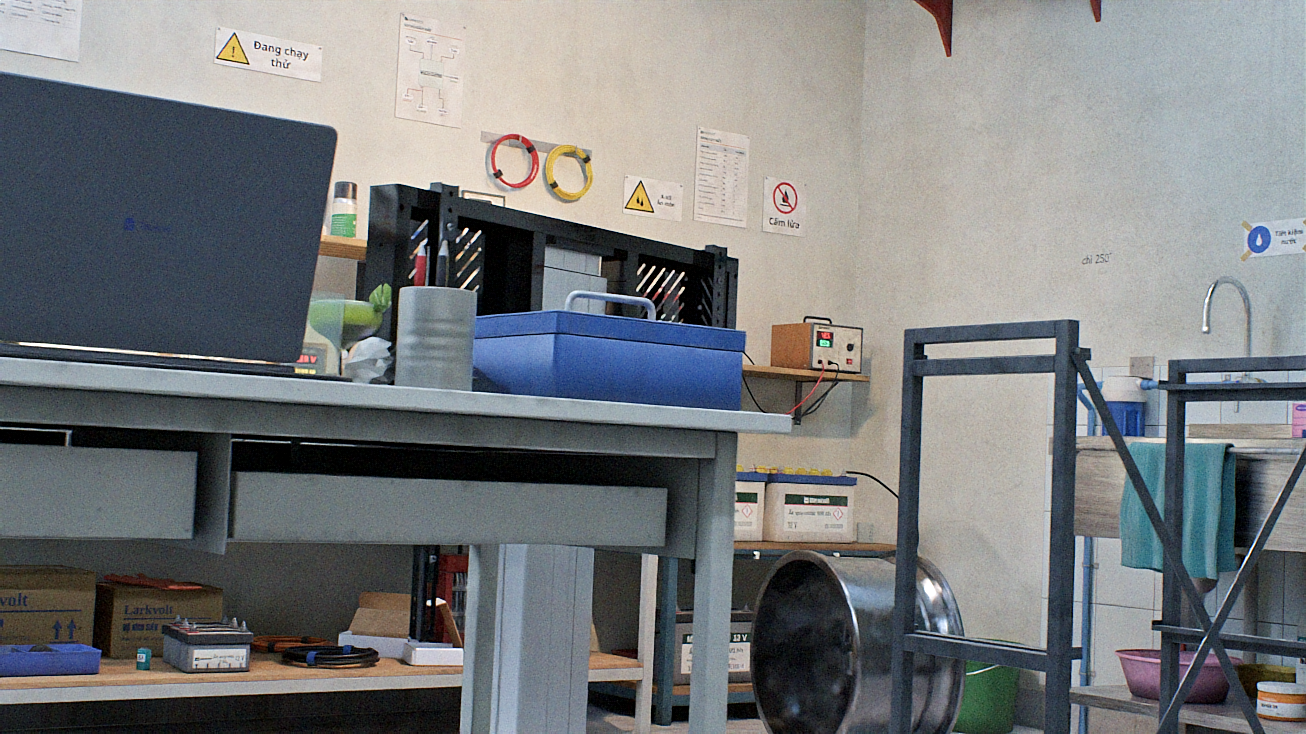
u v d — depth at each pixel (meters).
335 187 4.604
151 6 4.421
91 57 4.328
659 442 1.814
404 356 1.665
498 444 1.701
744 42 5.547
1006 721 4.868
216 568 4.479
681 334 1.836
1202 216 4.684
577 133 5.165
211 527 1.592
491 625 2.252
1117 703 4.122
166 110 1.517
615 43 5.255
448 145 4.910
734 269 3.261
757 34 5.579
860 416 5.726
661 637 4.758
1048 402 5.071
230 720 4.484
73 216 1.493
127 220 1.520
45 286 1.494
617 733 4.560
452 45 4.923
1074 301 5.023
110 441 1.838
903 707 2.396
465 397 1.635
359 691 4.701
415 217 2.678
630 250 3.010
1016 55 5.281
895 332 5.621
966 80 5.446
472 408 1.639
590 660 4.441
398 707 4.767
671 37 5.378
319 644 4.305
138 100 1.501
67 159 1.480
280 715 4.567
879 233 5.718
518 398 1.669
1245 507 3.858
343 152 4.721
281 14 4.627
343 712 4.672
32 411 1.442
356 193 4.616
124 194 1.513
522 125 5.055
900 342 5.598
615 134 5.245
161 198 1.532
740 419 1.826
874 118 5.781
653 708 5.079
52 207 1.482
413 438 1.647
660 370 1.817
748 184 5.540
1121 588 4.807
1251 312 4.430
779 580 4.371
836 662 4.507
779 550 4.988
